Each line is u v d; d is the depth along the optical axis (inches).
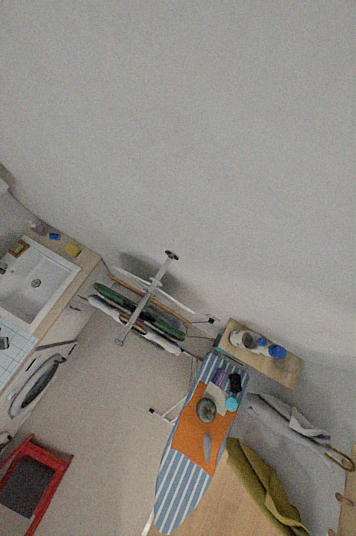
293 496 30.09
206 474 45.67
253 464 35.19
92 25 9.22
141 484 70.40
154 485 70.75
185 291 42.59
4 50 12.96
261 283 22.21
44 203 39.96
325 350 29.94
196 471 45.60
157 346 77.00
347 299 16.87
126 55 9.57
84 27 9.46
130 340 83.84
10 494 58.45
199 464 46.04
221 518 70.30
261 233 15.34
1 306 49.81
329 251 13.46
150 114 11.56
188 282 35.93
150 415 76.82
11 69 14.05
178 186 15.58
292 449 33.99
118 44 9.34
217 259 22.67
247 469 35.20
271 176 11.04
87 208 29.97
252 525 70.77
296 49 6.76
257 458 36.01
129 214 24.35
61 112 15.19
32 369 53.21
